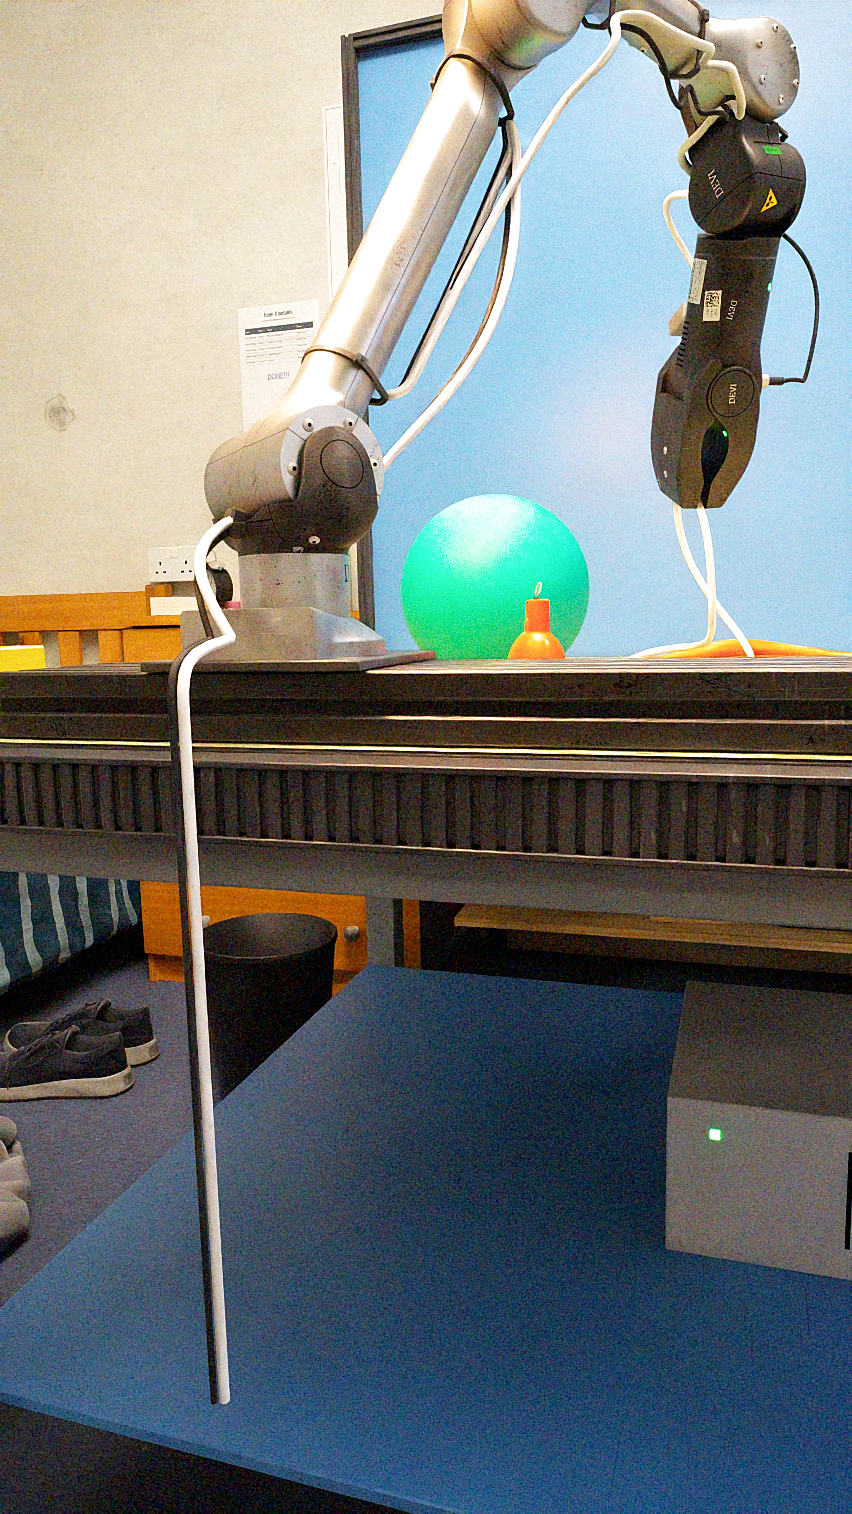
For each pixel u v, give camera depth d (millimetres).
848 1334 784
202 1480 939
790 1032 996
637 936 1944
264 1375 755
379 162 1504
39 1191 1424
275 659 540
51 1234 1323
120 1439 989
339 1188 1001
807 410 1374
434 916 1802
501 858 469
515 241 622
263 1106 1173
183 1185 1012
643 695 479
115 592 2529
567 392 1469
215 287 2392
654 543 1463
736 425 833
